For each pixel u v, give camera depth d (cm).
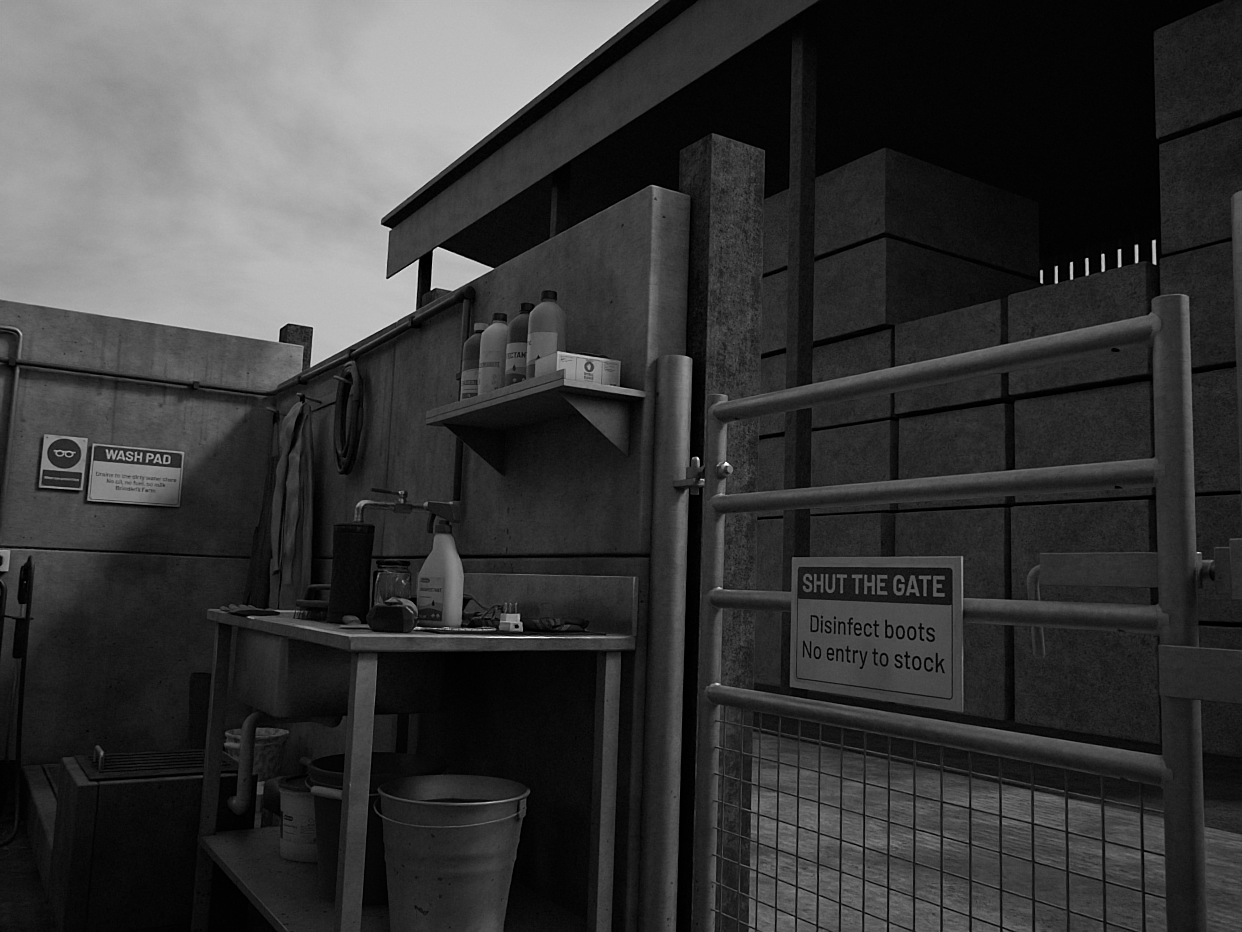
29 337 426.7
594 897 204.0
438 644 188.5
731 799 214.2
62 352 432.7
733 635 217.8
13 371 422.6
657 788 206.8
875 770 566.7
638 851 208.9
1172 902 121.2
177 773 274.7
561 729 234.6
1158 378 128.7
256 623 233.3
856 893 331.5
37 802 350.0
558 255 256.8
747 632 219.9
